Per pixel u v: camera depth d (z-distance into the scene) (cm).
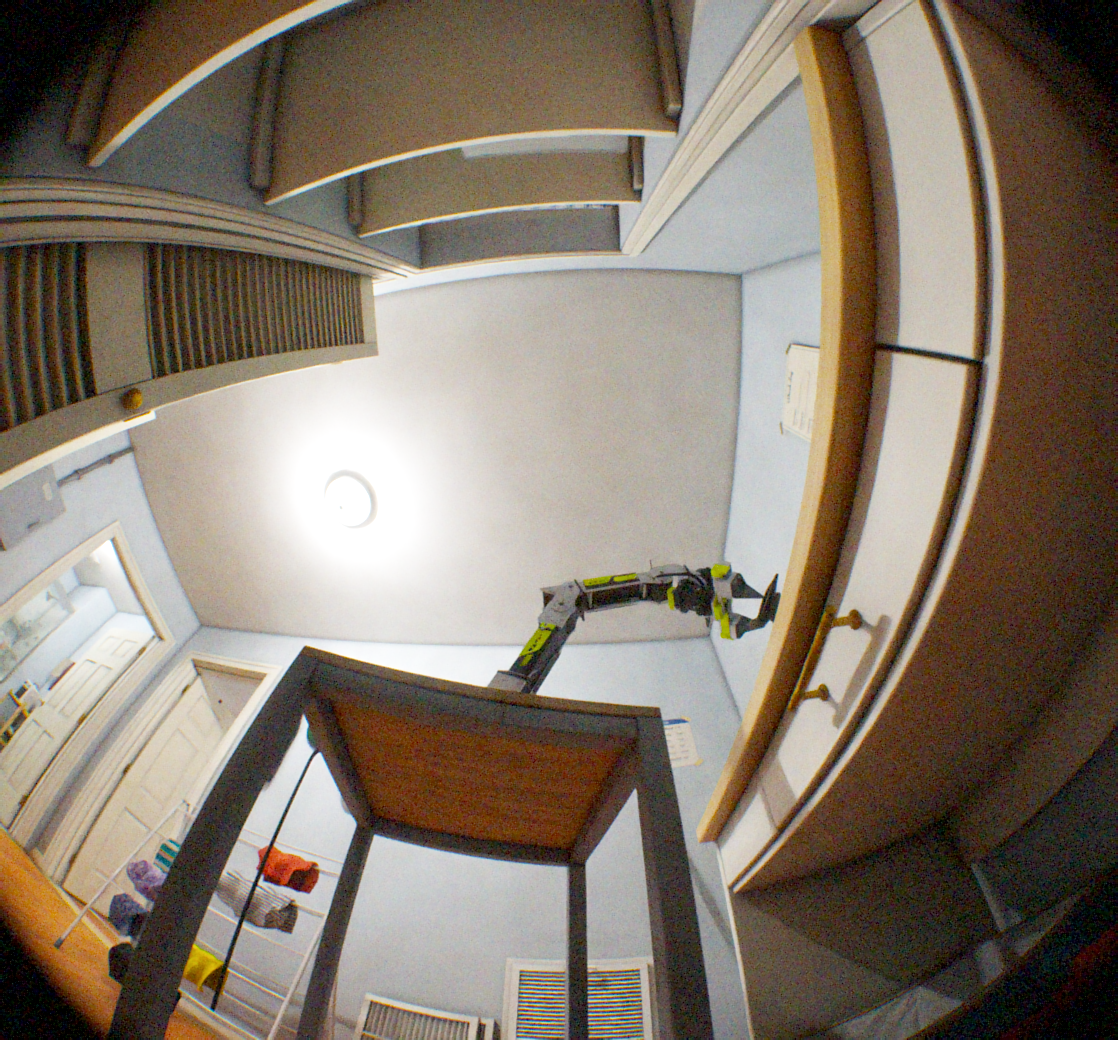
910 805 37.1
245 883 70.4
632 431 184.0
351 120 36.7
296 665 34.9
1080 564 19.1
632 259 132.9
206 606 237.3
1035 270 10.1
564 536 207.9
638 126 39.7
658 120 39.0
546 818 50.5
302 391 172.3
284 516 203.1
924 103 9.4
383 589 223.8
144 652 186.2
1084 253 8.0
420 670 221.5
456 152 65.8
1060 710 27.4
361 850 47.5
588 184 70.5
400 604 228.4
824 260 23.4
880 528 25.4
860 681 27.0
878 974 25.8
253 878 94.9
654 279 153.5
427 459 189.8
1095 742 18.9
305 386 171.3
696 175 50.2
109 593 241.1
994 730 30.5
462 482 195.1
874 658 25.5
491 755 42.7
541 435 185.1
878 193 17.7
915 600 22.0
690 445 186.5
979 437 15.8
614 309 159.9
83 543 136.3
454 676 217.7
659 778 32.5
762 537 161.9
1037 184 7.2
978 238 11.3
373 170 66.1
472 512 202.1
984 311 13.2
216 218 35.4
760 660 162.2
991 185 8.9
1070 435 14.1
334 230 64.4
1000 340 12.7
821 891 43.7
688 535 207.4
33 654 132.5
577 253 116.8
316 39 26.2
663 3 25.4
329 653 37.7
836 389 25.8
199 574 223.9
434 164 66.9
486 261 117.7
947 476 18.1
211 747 203.0
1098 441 13.9
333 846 119.3
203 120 21.6
